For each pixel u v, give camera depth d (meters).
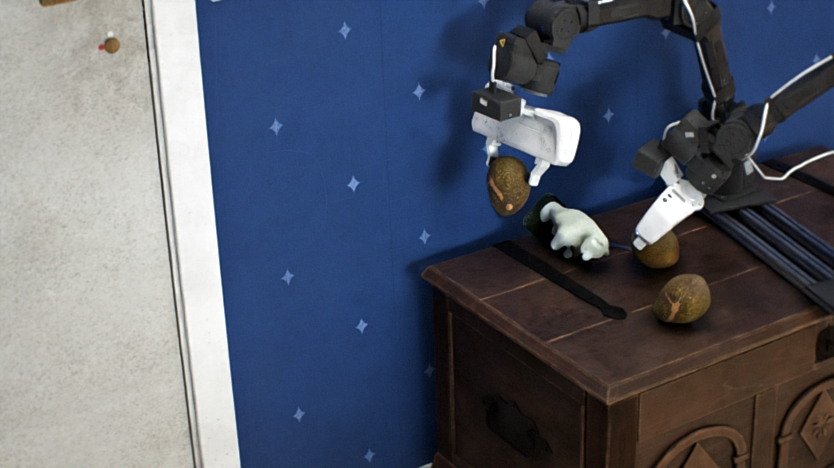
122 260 2.462
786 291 2.575
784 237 2.713
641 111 2.925
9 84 2.262
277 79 2.496
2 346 2.400
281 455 2.757
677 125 2.521
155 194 2.453
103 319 2.479
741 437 2.530
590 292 2.595
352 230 2.672
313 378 2.736
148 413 2.584
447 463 2.841
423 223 2.746
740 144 2.466
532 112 2.521
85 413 2.520
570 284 2.624
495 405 2.642
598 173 2.921
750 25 3.000
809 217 2.832
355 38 2.545
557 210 2.705
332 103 2.565
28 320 2.409
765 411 2.546
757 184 2.894
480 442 2.725
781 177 3.000
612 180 2.946
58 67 2.294
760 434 2.560
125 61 2.349
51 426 2.494
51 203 2.363
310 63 2.517
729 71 2.753
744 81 3.042
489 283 2.645
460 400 2.749
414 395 2.870
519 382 2.559
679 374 2.376
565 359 2.407
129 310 2.499
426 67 2.638
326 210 2.630
